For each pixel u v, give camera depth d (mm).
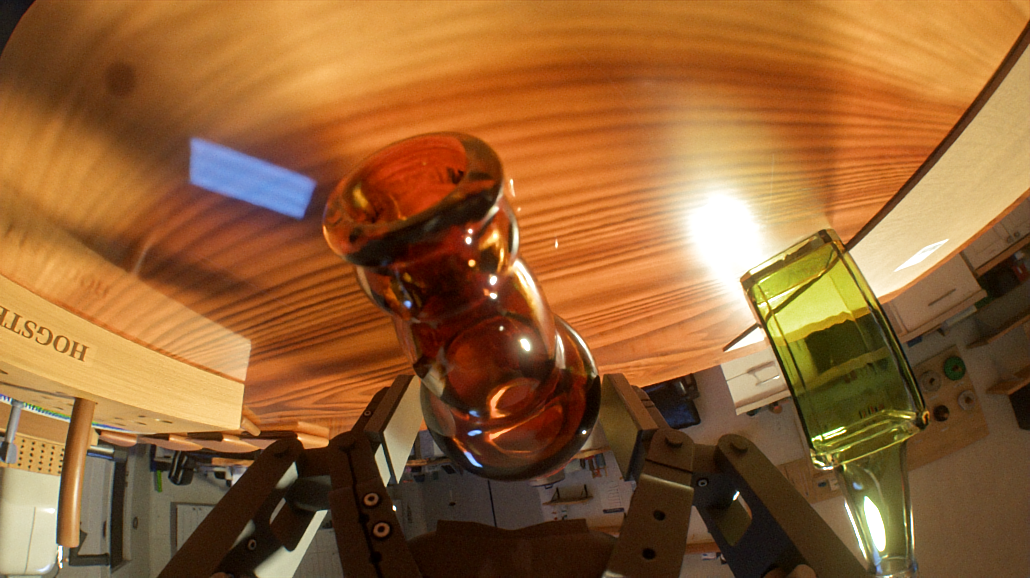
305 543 60
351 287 104
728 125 66
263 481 55
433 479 4521
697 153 75
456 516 3928
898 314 916
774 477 56
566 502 2491
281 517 63
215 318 101
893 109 54
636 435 82
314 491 66
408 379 109
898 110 54
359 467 65
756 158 77
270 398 211
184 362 129
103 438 336
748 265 143
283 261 84
